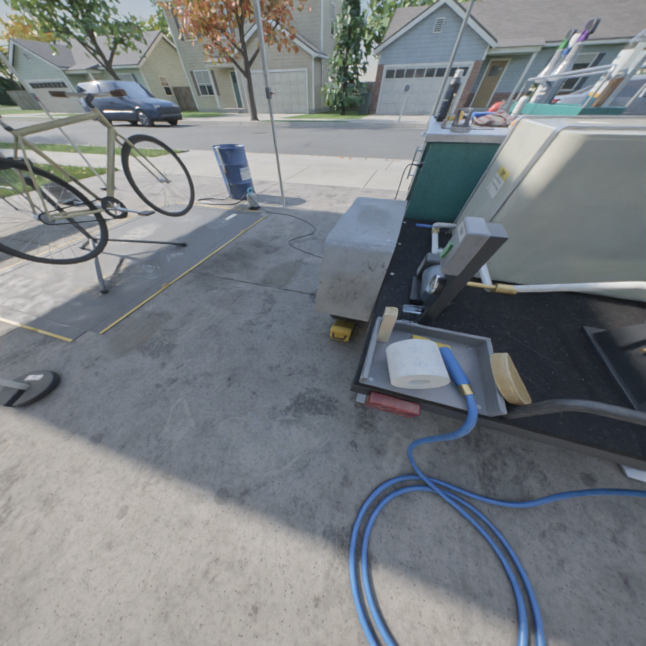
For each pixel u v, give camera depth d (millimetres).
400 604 566
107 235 1611
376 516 676
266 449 818
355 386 518
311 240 2005
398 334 580
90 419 901
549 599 570
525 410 386
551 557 621
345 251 698
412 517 683
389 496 708
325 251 717
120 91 1232
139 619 554
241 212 2495
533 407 372
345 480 750
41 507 707
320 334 1211
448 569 607
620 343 500
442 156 885
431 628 540
